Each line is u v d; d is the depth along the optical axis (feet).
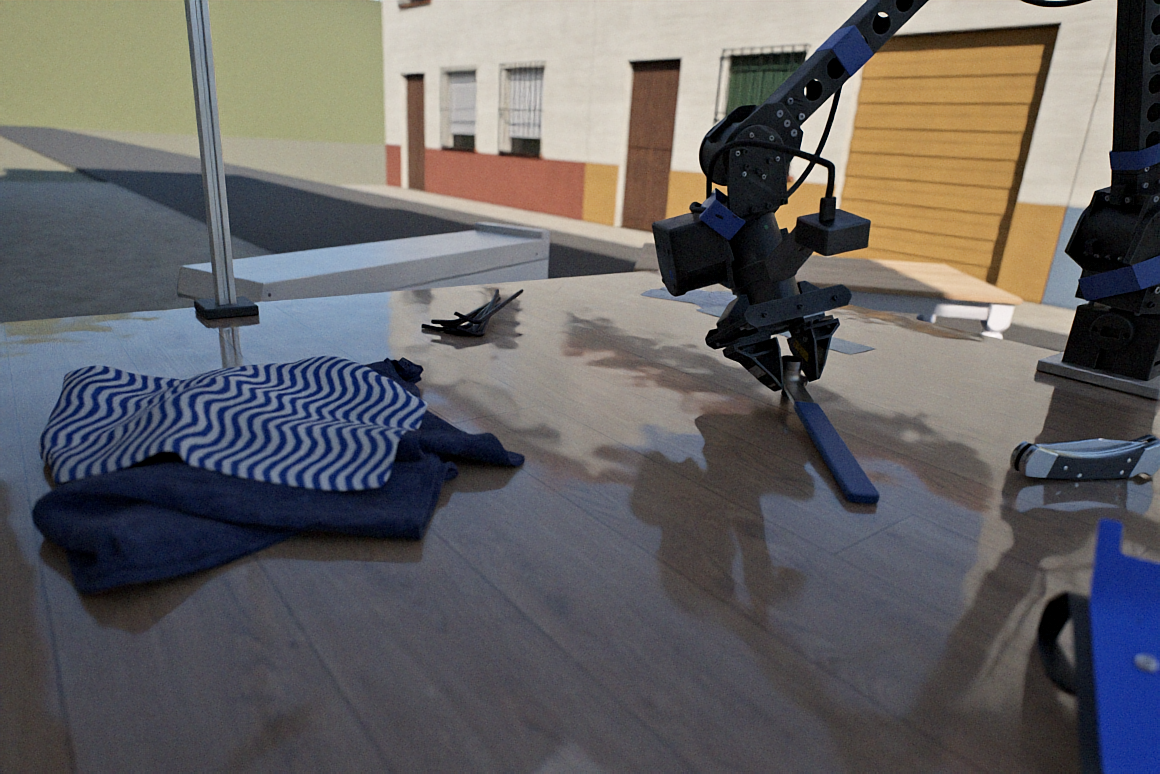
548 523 1.463
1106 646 0.985
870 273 8.407
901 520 1.563
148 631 1.087
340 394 1.816
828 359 2.771
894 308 7.657
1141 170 2.440
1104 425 2.231
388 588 1.224
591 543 1.399
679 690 1.034
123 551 1.143
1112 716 0.912
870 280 7.921
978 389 2.513
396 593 1.212
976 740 0.977
